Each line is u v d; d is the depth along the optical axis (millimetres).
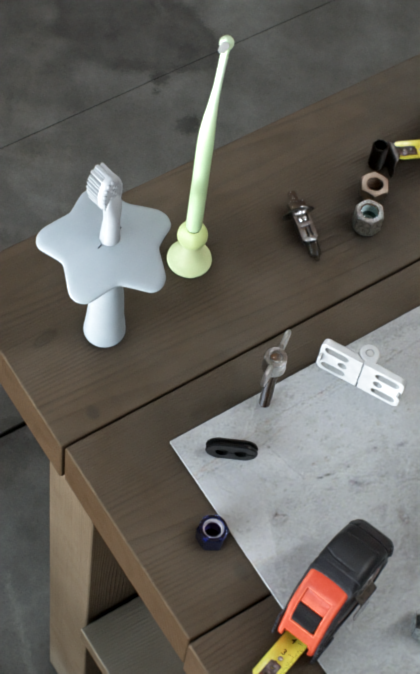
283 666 933
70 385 1032
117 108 2159
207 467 1008
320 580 908
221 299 1075
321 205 1122
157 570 973
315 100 2197
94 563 1373
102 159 2114
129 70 2195
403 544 993
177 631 966
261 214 1113
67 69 2186
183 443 1015
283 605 965
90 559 1361
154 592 972
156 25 2240
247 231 1105
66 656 1659
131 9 2251
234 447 997
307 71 2222
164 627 989
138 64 2201
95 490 996
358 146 1152
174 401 1033
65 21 2229
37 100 2154
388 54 2252
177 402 1033
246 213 1113
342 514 1000
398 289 1092
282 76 2214
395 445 1028
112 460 1007
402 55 2254
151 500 996
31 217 2057
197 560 978
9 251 1079
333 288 1088
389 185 1136
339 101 1171
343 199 1126
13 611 1786
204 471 1006
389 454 1024
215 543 972
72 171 2100
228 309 1072
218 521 978
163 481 1003
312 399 1040
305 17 2273
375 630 962
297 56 2235
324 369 1051
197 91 2187
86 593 1432
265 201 1119
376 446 1026
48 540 1834
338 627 947
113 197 922
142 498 996
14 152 2107
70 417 1020
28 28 2217
